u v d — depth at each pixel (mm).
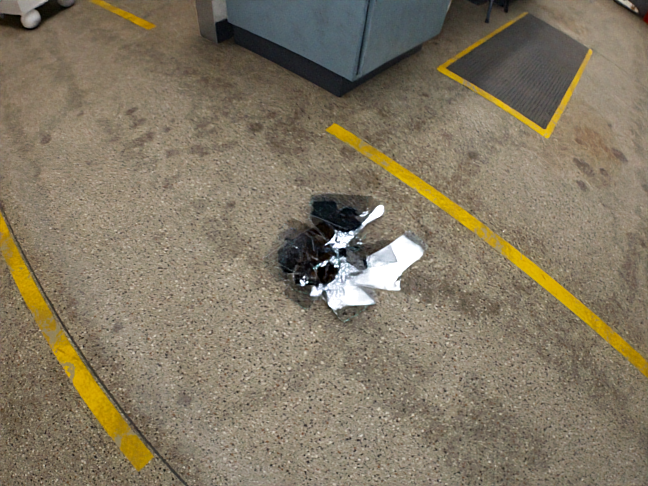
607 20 2400
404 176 1022
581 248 964
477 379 748
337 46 1009
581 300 872
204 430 649
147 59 1252
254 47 1274
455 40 1532
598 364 780
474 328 809
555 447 672
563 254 944
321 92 1191
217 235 872
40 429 591
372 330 788
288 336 765
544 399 730
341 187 980
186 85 1168
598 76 1630
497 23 1751
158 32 1373
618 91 1585
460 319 818
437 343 784
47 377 649
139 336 728
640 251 990
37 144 988
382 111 1166
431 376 746
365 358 756
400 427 687
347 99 1182
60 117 1059
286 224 905
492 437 683
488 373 756
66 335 704
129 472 584
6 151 966
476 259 905
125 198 904
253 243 870
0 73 1215
